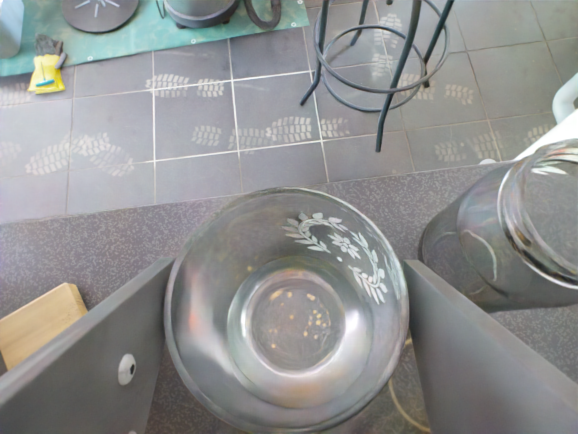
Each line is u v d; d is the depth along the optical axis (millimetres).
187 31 1469
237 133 1330
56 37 1476
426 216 271
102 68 1428
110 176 1291
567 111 409
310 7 1491
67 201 1269
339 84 1379
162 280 98
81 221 277
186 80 1402
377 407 234
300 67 1406
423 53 1409
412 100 1350
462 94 1351
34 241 273
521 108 1327
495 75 1371
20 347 238
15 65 1440
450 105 1339
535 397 51
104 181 1286
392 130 1315
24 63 1442
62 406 56
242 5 1501
